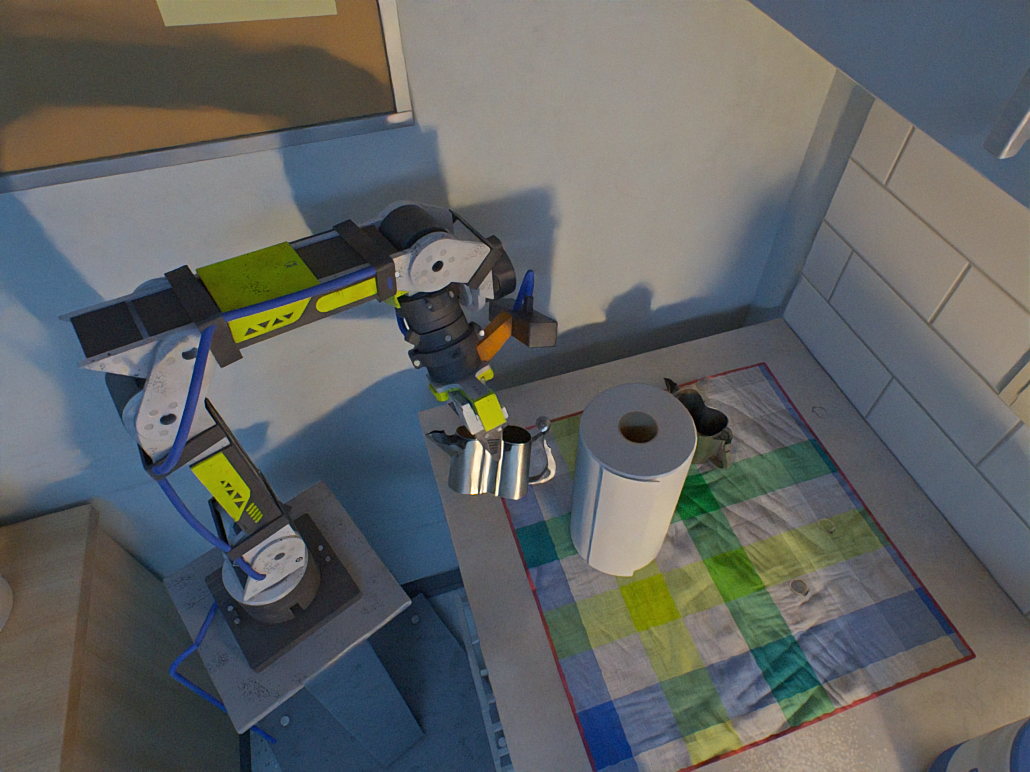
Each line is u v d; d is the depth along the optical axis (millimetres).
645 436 705
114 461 987
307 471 1157
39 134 619
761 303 1174
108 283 767
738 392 989
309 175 747
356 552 853
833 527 843
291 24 617
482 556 824
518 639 759
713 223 1017
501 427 658
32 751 795
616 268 1022
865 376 933
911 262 806
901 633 762
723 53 800
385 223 579
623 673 735
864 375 935
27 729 810
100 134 635
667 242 1015
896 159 790
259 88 649
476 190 833
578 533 791
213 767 1258
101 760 906
